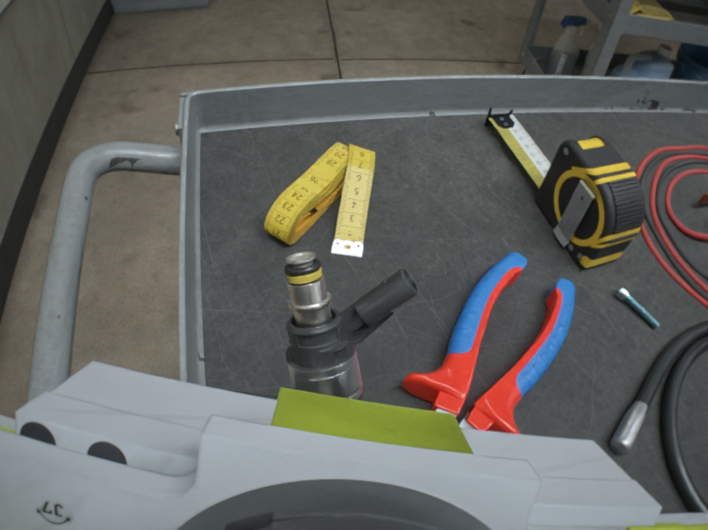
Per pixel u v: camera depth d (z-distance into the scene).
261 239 0.362
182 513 0.063
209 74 1.888
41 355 0.253
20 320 1.207
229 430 0.064
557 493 0.080
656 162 0.449
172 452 0.073
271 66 1.940
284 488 0.061
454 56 2.079
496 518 0.065
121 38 2.035
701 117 0.511
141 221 1.435
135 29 2.083
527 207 0.400
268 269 0.347
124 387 0.093
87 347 1.184
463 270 0.358
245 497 0.061
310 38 2.085
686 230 0.393
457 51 2.107
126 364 1.169
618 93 0.482
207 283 0.337
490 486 0.064
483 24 2.284
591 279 0.361
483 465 0.067
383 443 0.069
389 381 0.305
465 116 0.465
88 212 0.331
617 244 0.345
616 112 0.495
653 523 0.078
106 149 0.360
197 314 0.321
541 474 0.089
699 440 0.287
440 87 0.443
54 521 0.062
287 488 0.061
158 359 1.185
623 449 0.274
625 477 0.091
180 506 0.063
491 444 0.100
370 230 0.374
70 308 0.280
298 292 0.141
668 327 0.339
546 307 0.344
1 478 0.062
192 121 0.407
